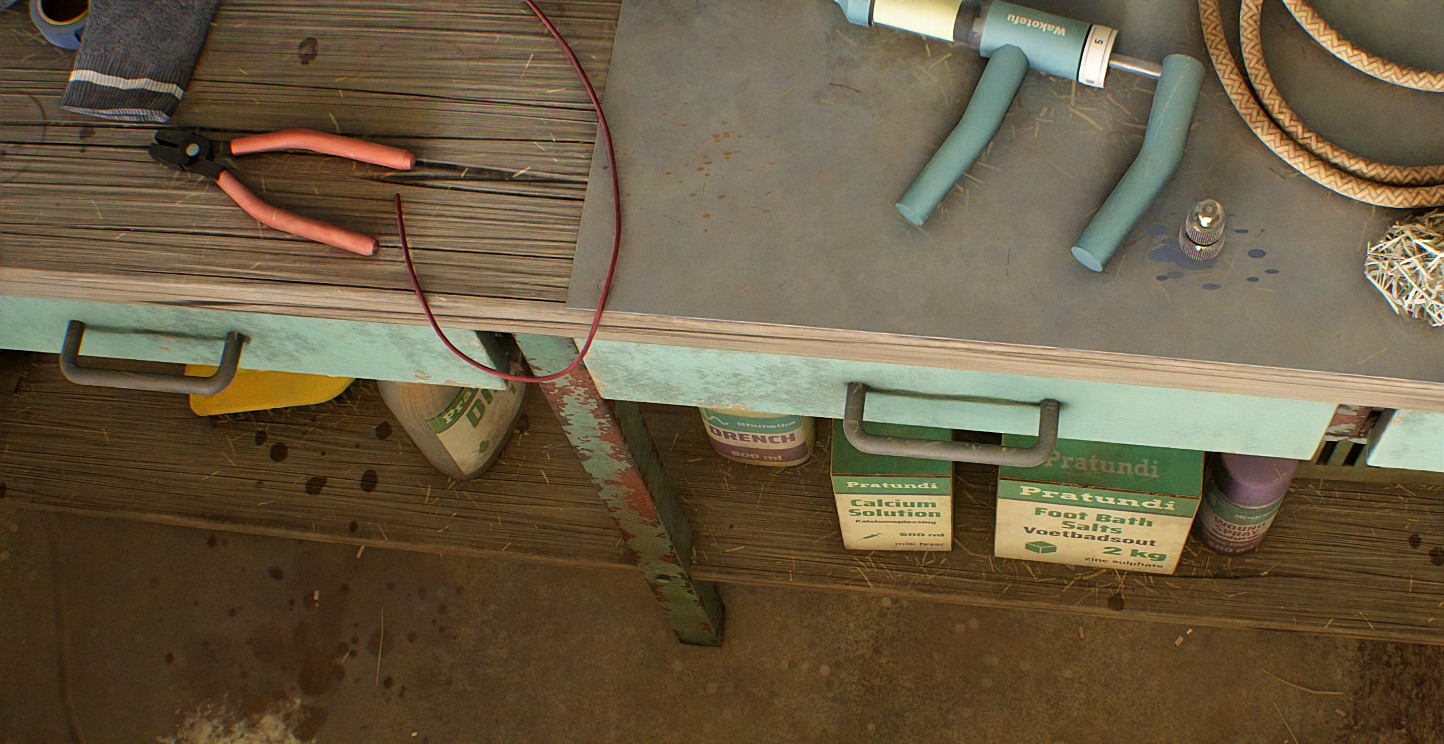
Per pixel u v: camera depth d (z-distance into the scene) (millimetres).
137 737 1848
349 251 1050
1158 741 1803
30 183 1077
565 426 1297
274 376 1667
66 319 1154
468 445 1597
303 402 1660
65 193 1073
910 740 1815
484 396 1576
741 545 1634
